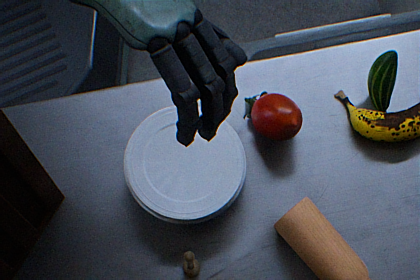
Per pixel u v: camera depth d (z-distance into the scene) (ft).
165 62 2.826
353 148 3.980
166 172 3.714
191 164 3.728
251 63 3.990
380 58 3.822
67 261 3.803
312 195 3.936
